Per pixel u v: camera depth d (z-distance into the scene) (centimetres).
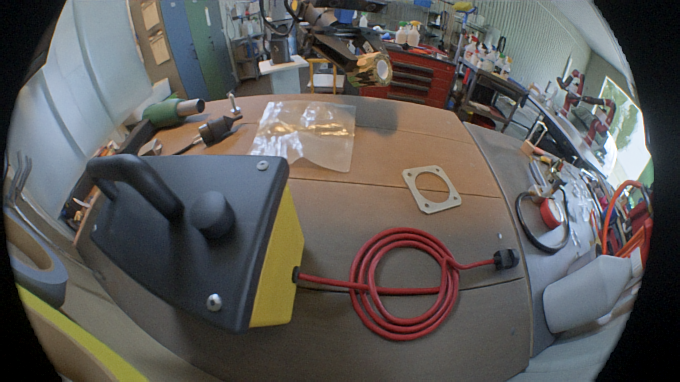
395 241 19.6
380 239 19.8
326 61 144.3
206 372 10.2
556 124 77.3
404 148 29.1
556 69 186.3
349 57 21.1
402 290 15.8
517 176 28.4
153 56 91.9
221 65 220.8
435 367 10.8
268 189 8.9
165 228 7.4
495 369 8.5
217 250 7.0
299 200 23.1
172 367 7.7
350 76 24.4
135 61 78.6
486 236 19.0
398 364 11.7
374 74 21.7
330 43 21.1
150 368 5.4
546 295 12.2
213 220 6.7
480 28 240.6
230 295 5.9
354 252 19.0
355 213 21.9
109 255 5.9
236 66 255.3
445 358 11.2
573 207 21.8
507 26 195.6
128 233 7.0
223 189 9.0
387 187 24.2
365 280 17.2
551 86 240.7
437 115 36.9
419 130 32.5
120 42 54.5
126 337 6.9
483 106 122.2
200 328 13.2
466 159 27.9
